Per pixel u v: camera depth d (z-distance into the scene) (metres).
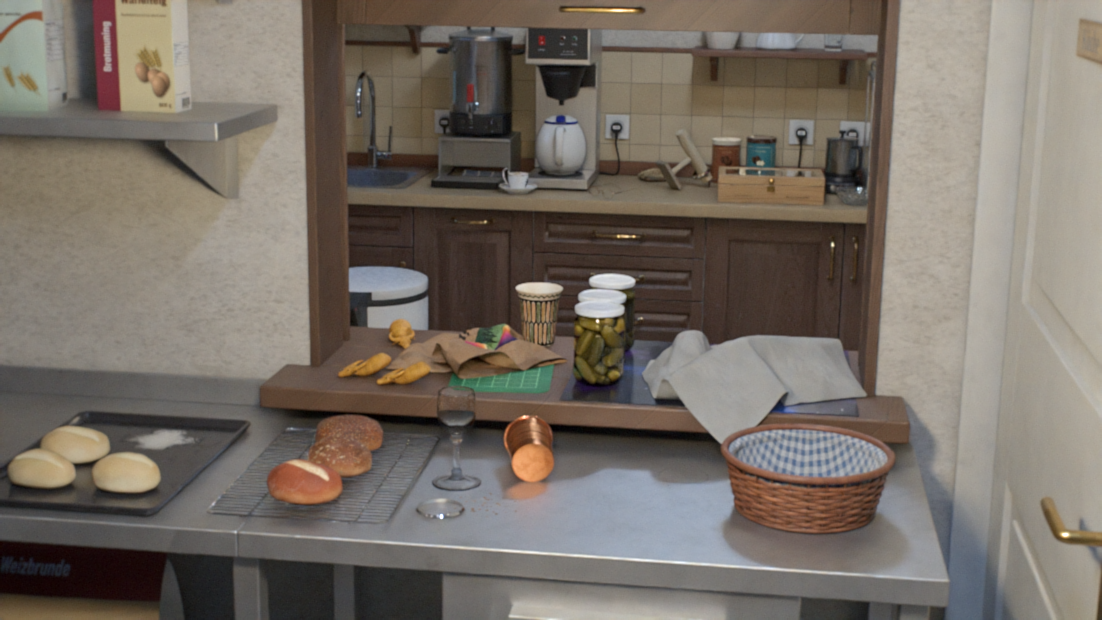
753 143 5.119
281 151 2.672
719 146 5.215
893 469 2.479
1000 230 2.509
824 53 5.021
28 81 2.473
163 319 2.776
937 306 2.568
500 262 4.997
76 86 2.699
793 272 4.862
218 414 2.719
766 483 2.194
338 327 2.848
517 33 5.376
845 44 5.223
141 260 2.756
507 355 2.700
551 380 2.673
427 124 5.488
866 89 5.239
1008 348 2.492
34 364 2.834
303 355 2.753
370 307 4.524
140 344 2.794
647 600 2.128
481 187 5.041
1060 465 2.026
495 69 5.144
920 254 2.552
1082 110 2.017
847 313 4.866
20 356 2.834
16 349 2.832
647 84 5.343
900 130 2.511
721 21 2.656
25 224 2.773
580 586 2.138
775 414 2.498
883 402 2.570
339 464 2.330
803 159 5.324
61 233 2.767
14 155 2.746
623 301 2.703
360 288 4.525
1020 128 2.468
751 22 2.649
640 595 2.128
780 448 2.393
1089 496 1.843
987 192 2.498
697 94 5.326
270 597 2.872
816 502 2.179
